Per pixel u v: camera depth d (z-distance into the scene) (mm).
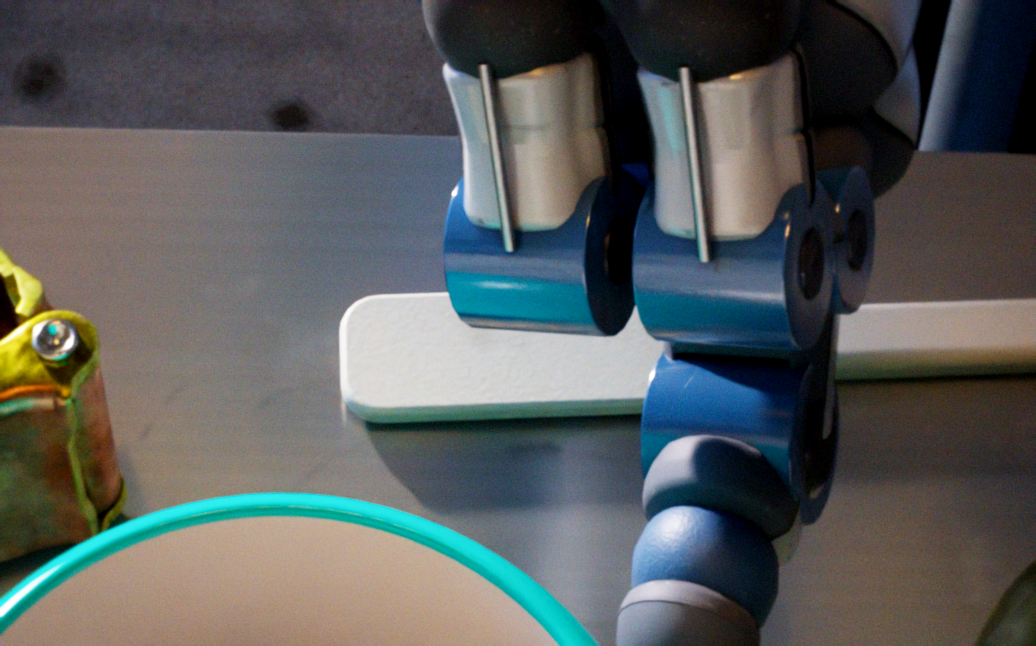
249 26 1764
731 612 357
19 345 404
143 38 1754
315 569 326
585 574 436
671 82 311
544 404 451
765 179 315
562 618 306
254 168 491
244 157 492
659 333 330
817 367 374
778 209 317
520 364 456
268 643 344
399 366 455
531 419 456
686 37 304
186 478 446
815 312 328
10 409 398
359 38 1759
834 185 341
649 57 310
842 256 342
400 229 482
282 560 324
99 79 1729
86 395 407
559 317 335
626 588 435
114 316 468
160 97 1720
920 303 466
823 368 375
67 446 407
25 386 399
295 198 486
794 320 320
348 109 1718
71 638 320
